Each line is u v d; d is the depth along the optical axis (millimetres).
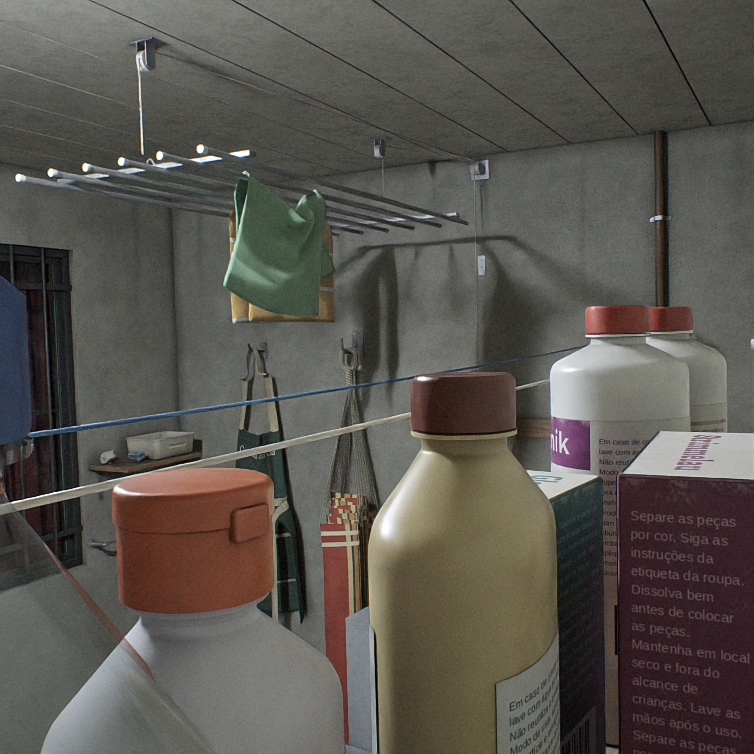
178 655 168
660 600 309
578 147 2557
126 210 3097
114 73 1762
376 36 1583
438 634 216
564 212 2589
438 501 228
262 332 3145
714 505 299
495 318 2715
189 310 3302
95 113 2070
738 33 1619
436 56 1708
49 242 2785
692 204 2416
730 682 301
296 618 3153
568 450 484
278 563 3109
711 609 302
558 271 2609
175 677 165
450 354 2796
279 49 1641
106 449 3012
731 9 1494
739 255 2367
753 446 373
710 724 305
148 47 1569
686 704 308
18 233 2677
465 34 1585
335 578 2843
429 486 234
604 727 426
